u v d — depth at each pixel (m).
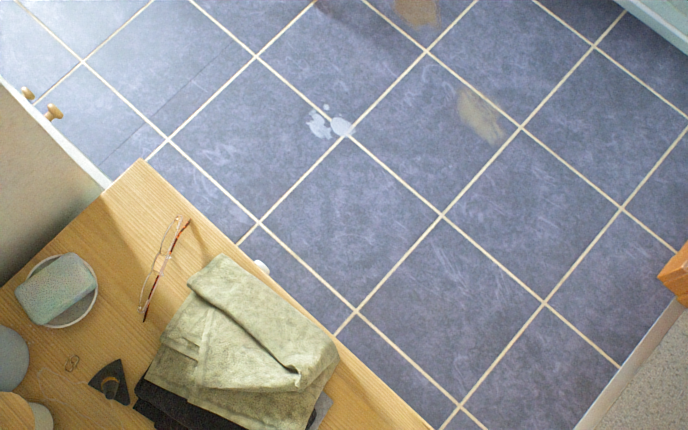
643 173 1.832
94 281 0.825
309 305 1.712
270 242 1.755
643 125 1.871
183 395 0.778
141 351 0.839
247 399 0.769
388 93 1.880
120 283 0.861
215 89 1.871
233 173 1.805
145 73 1.880
